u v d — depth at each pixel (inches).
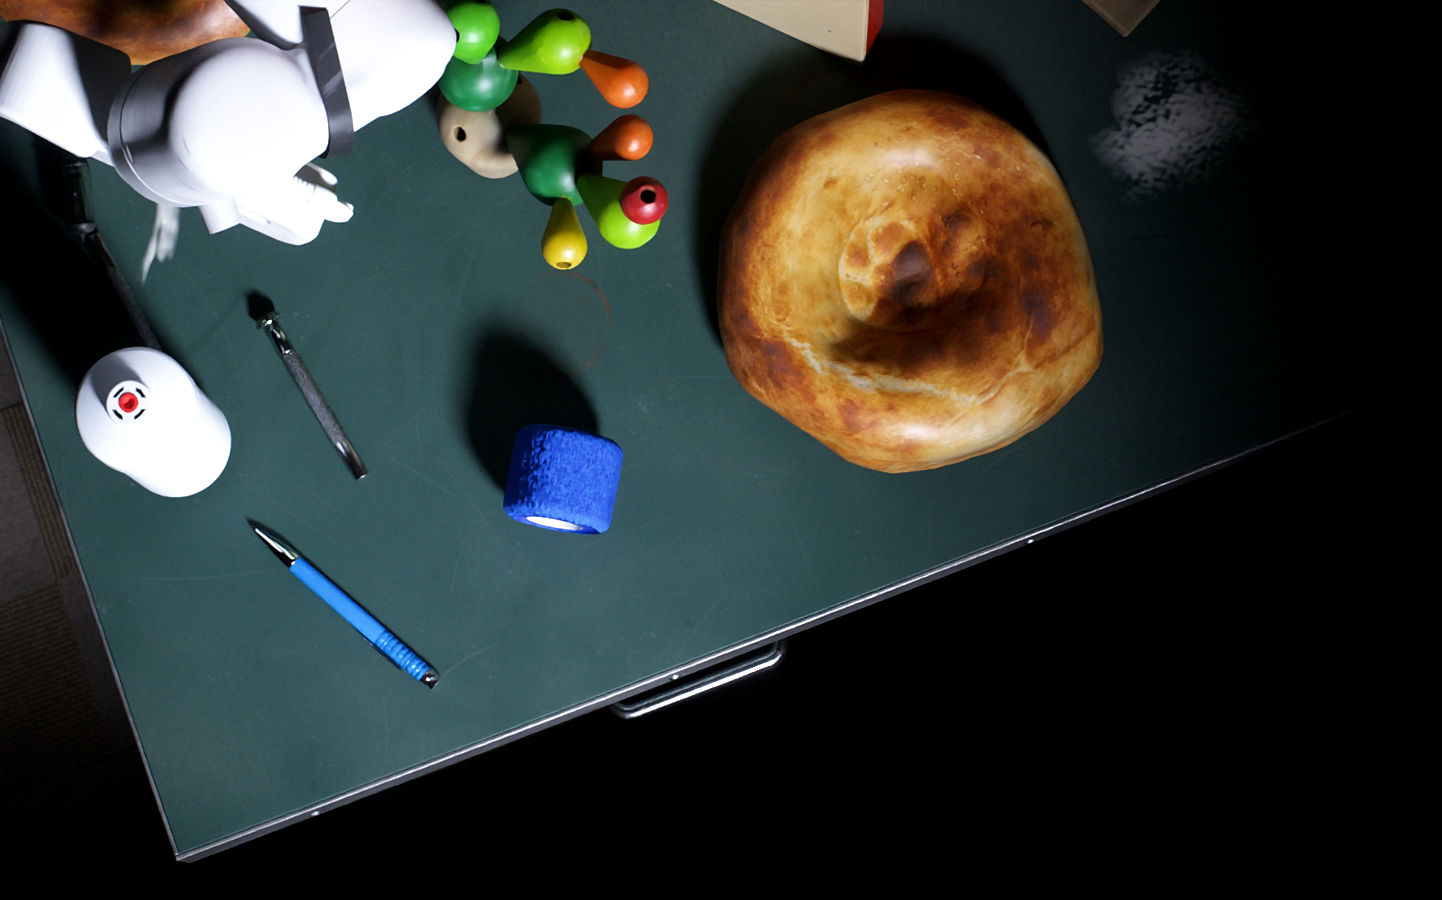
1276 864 100.08
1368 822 100.55
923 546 69.76
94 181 70.21
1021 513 70.05
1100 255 71.38
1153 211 71.68
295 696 68.16
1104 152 71.89
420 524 69.12
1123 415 70.66
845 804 99.59
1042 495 70.17
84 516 68.65
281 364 69.64
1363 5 73.03
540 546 69.19
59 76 60.20
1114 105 72.13
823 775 99.73
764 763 99.68
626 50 71.65
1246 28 72.72
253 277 70.00
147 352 64.07
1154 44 72.50
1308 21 72.86
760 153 71.35
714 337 70.41
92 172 70.25
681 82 71.58
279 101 56.45
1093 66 72.29
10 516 99.67
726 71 71.70
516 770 99.12
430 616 68.72
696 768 99.51
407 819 98.11
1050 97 72.07
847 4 67.65
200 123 55.75
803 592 69.37
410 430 69.53
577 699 68.56
